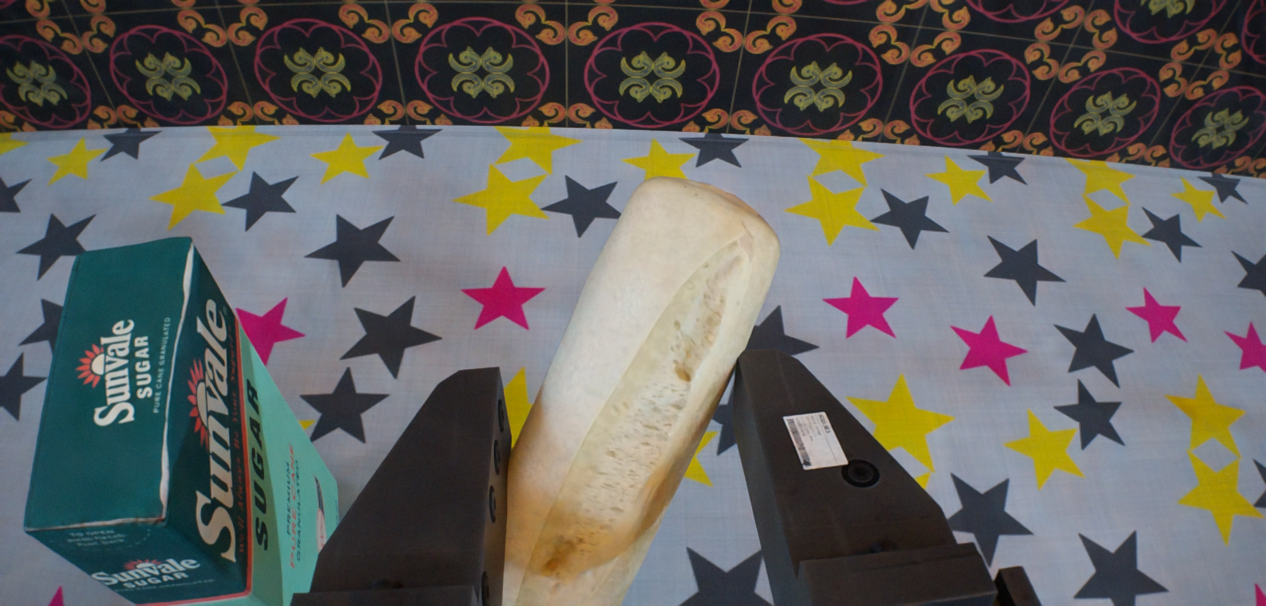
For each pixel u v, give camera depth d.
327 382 0.395
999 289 0.460
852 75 0.483
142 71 0.460
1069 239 0.489
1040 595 0.350
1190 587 0.353
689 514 0.367
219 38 0.446
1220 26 0.440
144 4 0.421
